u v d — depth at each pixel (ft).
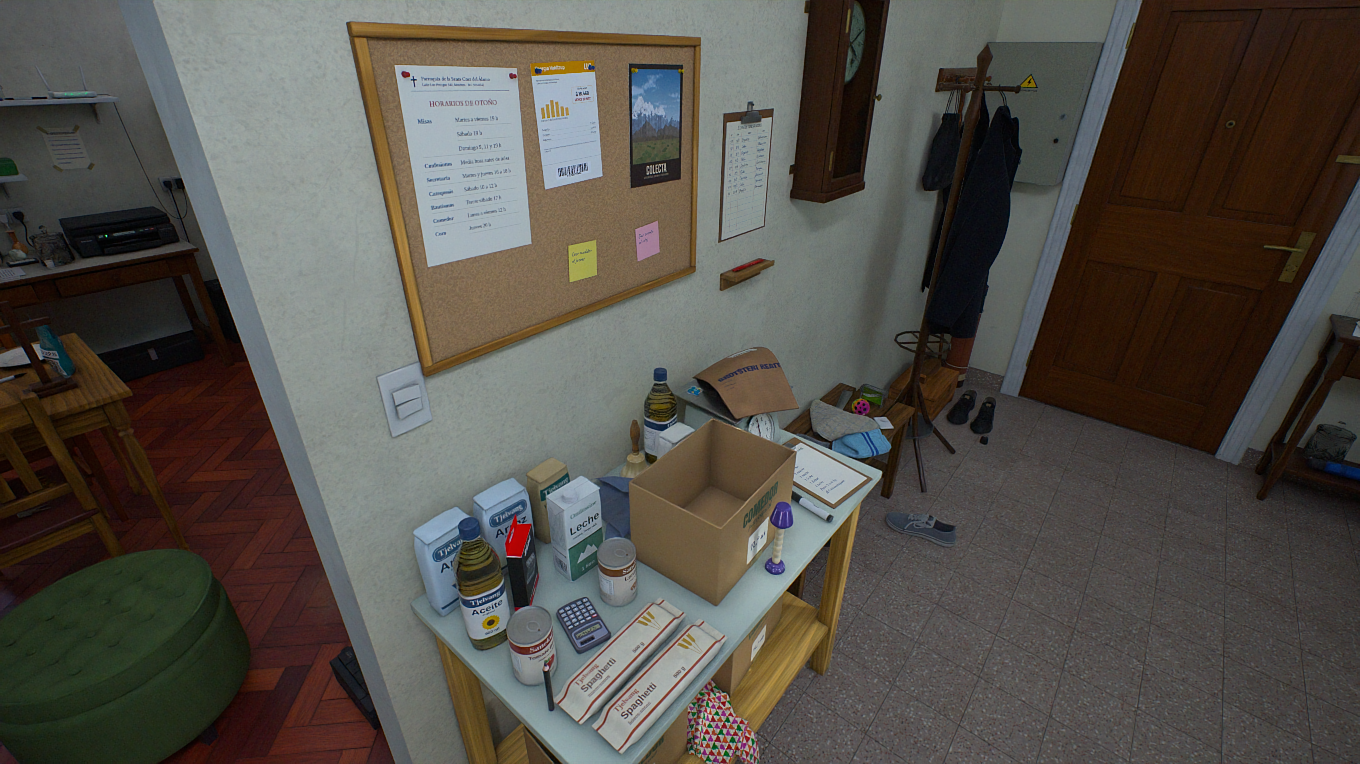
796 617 5.972
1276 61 7.820
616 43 3.733
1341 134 7.659
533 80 3.383
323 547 3.654
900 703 5.954
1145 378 9.991
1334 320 8.052
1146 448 9.909
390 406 3.326
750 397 4.989
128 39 10.914
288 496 8.590
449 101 3.050
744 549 3.935
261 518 8.182
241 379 11.598
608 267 4.308
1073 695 6.051
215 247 2.793
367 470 3.365
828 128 5.593
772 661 5.536
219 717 5.747
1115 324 9.971
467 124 3.161
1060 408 10.982
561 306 4.072
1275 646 6.586
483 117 3.218
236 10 2.335
